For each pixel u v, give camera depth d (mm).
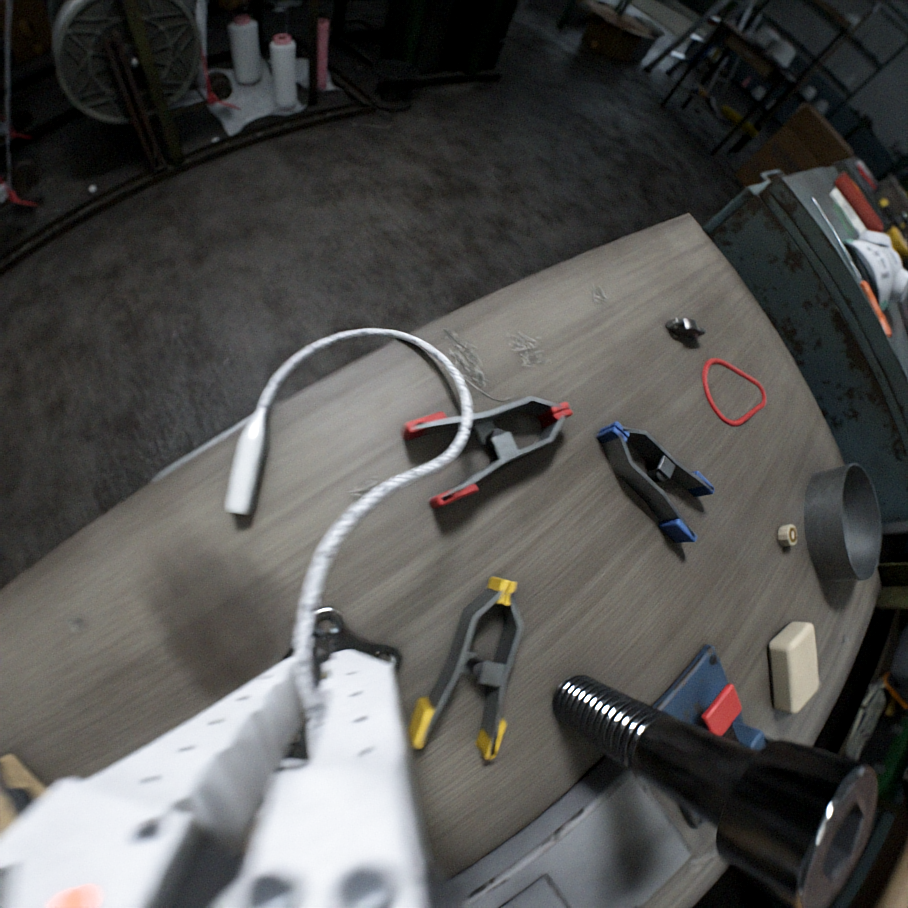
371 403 184
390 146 1292
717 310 262
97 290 931
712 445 224
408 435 172
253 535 159
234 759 57
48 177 977
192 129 1150
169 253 1008
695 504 210
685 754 87
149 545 147
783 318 335
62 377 854
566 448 199
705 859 151
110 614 135
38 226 927
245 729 65
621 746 112
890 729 809
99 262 952
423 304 1129
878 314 270
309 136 1235
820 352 313
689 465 216
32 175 790
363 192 1201
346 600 160
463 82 1536
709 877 148
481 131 1431
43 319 871
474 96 1515
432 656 161
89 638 130
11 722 106
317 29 962
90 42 545
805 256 278
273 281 1052
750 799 56
